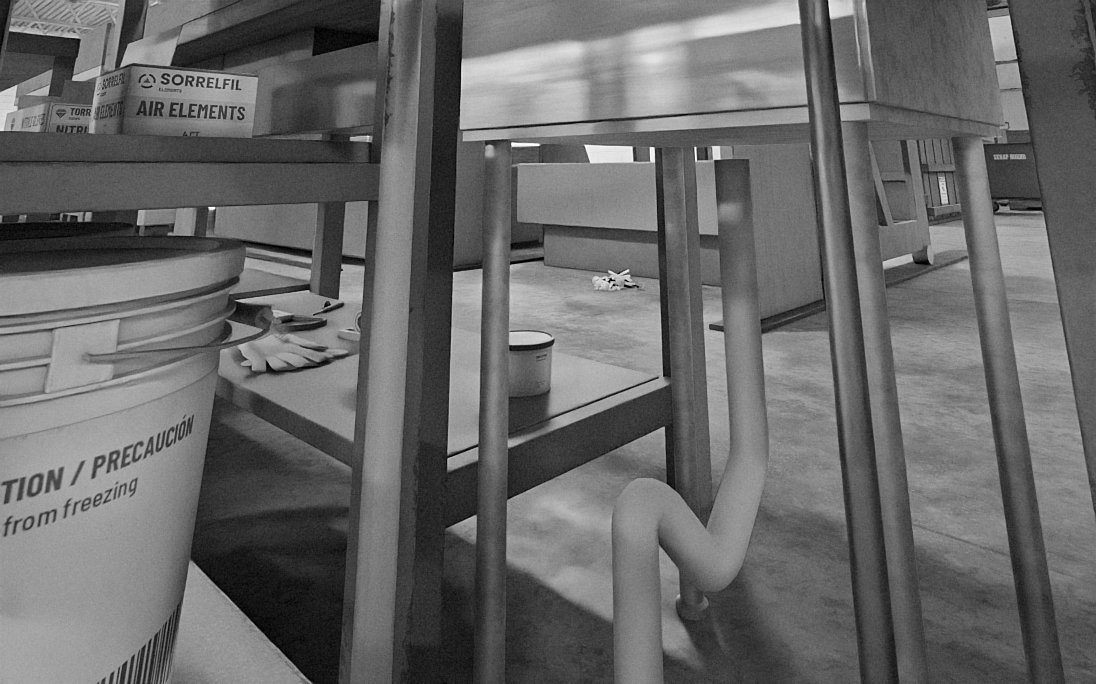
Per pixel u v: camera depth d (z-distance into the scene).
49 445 0.414
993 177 8.779
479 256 4.204
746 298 0.736
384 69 0.615
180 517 0.494
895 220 7.185
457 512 0.822
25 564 0.399
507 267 0.762
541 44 0.731
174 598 0.491
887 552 0.451
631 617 0.543
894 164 7.286
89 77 1.901
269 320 0.626
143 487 0.457
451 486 0.822
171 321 0.483
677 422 0.956
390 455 0.476
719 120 0.576
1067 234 0.404
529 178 4.392
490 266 0.756
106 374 0.434
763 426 0.710
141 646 0.454
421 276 0.579
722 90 0.572
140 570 0.454
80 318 0.428
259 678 0.600
